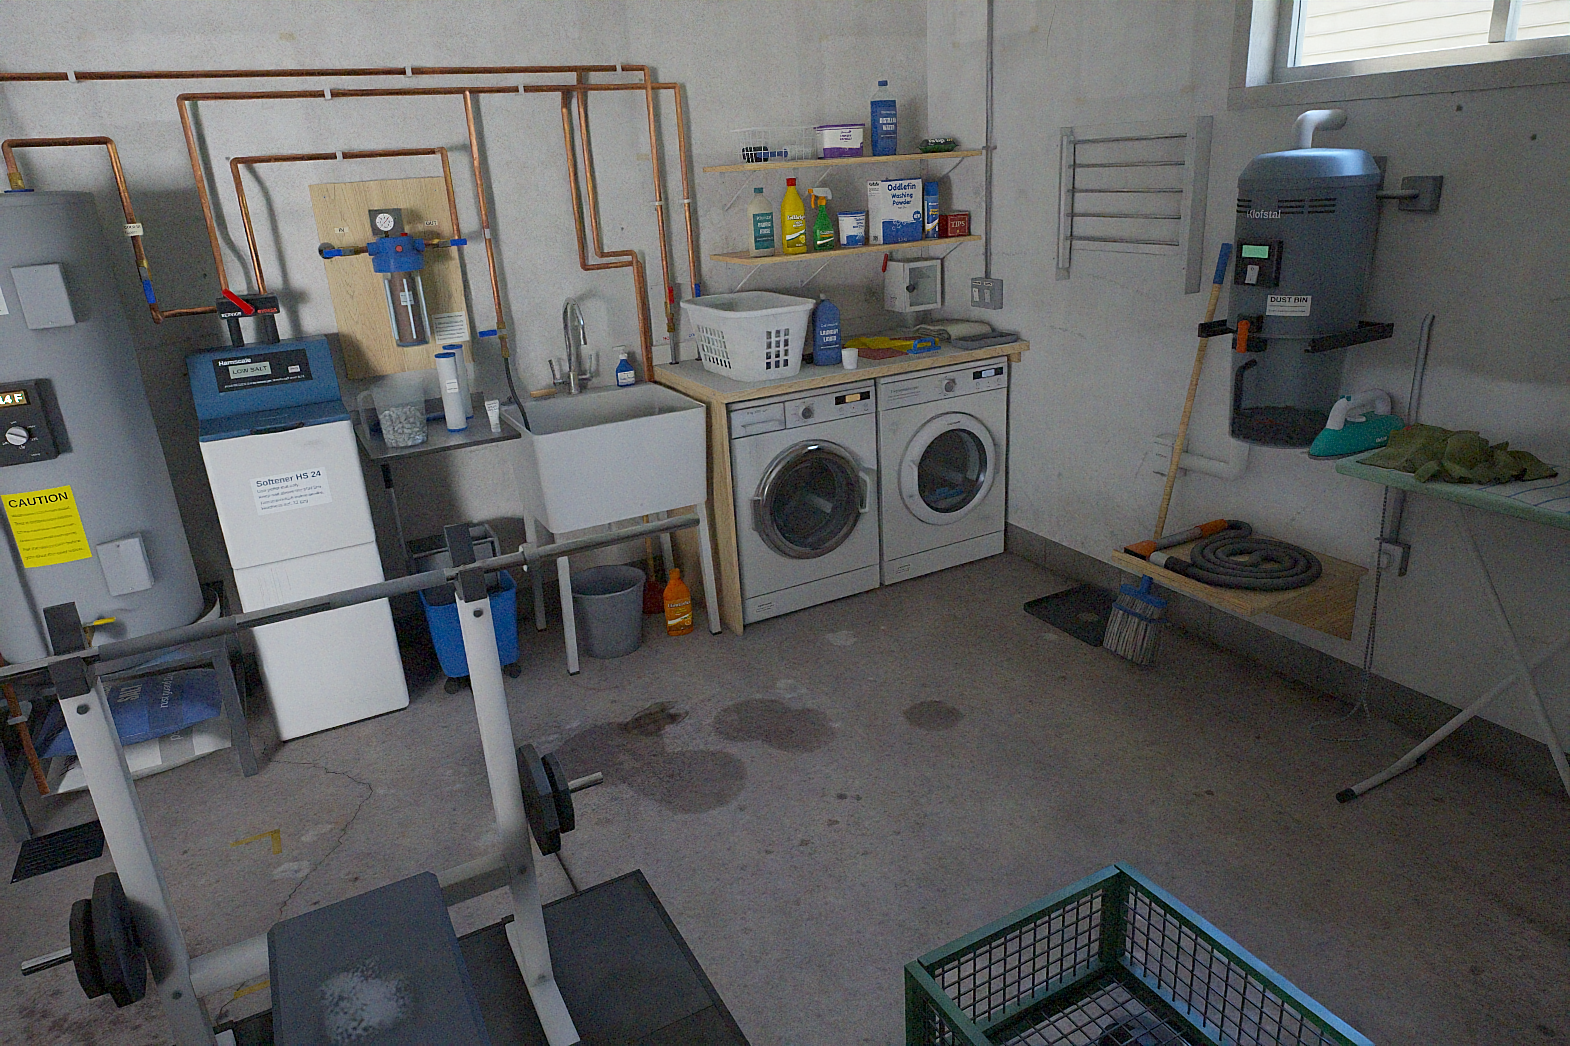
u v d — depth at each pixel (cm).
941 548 408.7
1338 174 243.9
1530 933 212.9
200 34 295.4
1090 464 376.6
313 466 295.5
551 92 345.7
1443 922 217.2
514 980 215.9
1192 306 321.4
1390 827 247.5
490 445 368.7
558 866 251.6
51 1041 208.2
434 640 339.1
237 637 339.0
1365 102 260.8
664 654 357.7
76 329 257.2
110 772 159.0
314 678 312.1
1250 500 317.3
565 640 344.4
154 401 314.9
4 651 275.1
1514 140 232.9
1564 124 223.8
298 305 326.7
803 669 341.3
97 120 289.5
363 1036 147.4
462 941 227.9
